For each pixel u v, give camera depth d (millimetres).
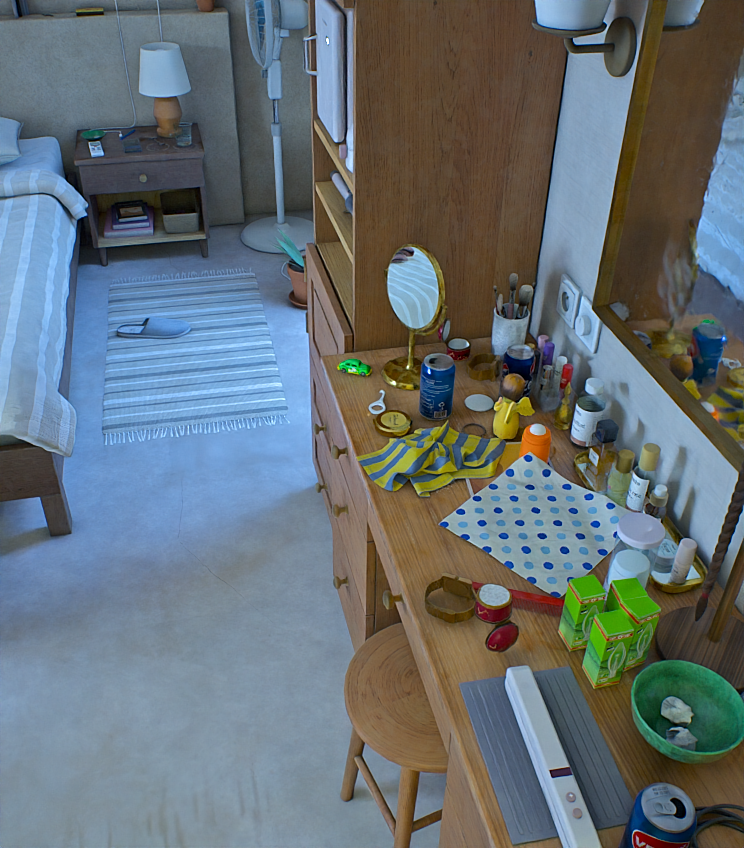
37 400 2251
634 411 1548
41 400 2260
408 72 1576
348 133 1747
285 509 2619
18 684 2106
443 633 1267
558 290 1794
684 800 935
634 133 1392
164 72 3598
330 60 1803
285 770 1929
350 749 1753
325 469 2410
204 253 3973
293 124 4184
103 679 2120
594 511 1469
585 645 1242
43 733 1999
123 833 1811
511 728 1137
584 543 1410
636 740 1128
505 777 1081
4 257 2754
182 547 2486
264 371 3218
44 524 2558
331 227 2217
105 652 2185
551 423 1683
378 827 1826
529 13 1562
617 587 1194
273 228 4138
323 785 1901
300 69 4044
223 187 4166
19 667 2147
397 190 1704
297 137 4225
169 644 2207
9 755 1953
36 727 2011
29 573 2400
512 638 1206
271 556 2460
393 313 1865
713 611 1285
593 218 1607
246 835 1810
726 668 1199
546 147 1720
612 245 1505
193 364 3252
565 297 1758
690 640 1236
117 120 3884
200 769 1930
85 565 2426
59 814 1843
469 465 1561
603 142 1536
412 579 1352
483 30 1562
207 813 1848
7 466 2344
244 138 4172
